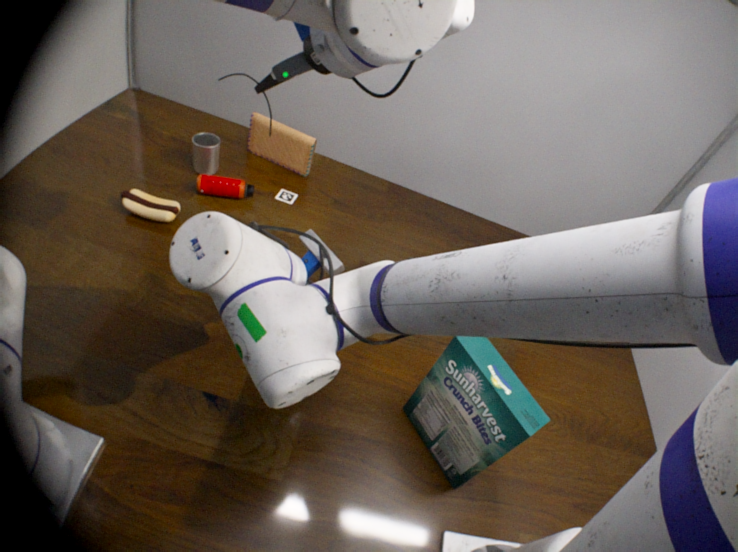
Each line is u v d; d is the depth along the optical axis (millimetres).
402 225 1313
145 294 822
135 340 751
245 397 770
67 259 793
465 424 724
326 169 1360
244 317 468
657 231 269
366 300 518
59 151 967
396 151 1373
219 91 1268
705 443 140
